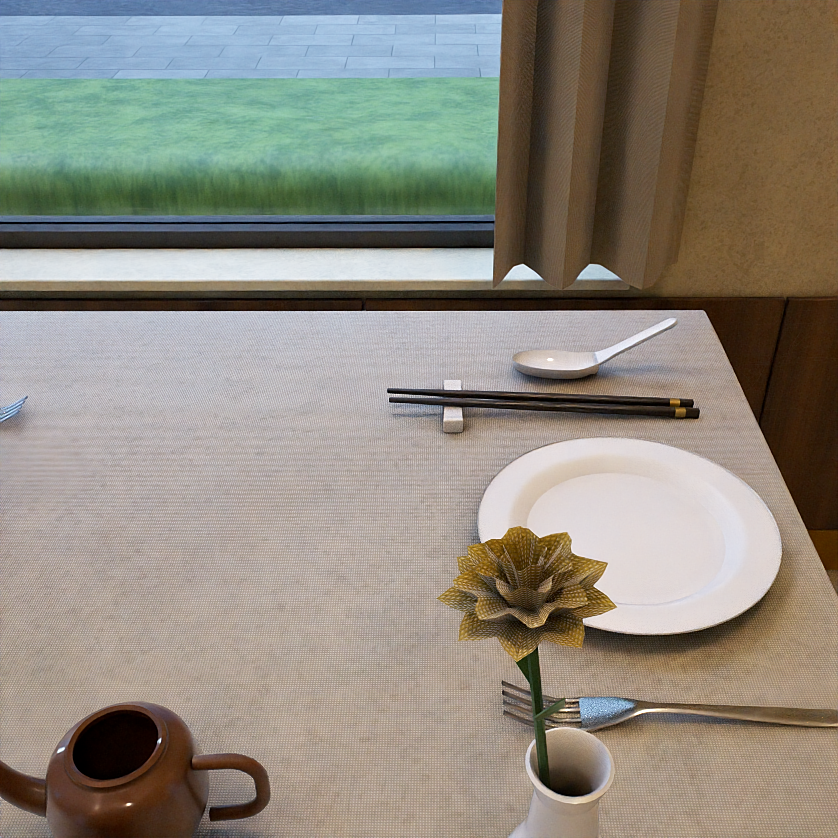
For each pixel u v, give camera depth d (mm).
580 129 1204
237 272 1430
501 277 1337
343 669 585
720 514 679
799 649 595
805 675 578
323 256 1471
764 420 1547
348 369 861
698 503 694
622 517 684
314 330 917
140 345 898
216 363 871
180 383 845
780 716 549
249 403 818
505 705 544
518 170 1294
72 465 751
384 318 935
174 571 655
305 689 573
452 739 544
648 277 1312
